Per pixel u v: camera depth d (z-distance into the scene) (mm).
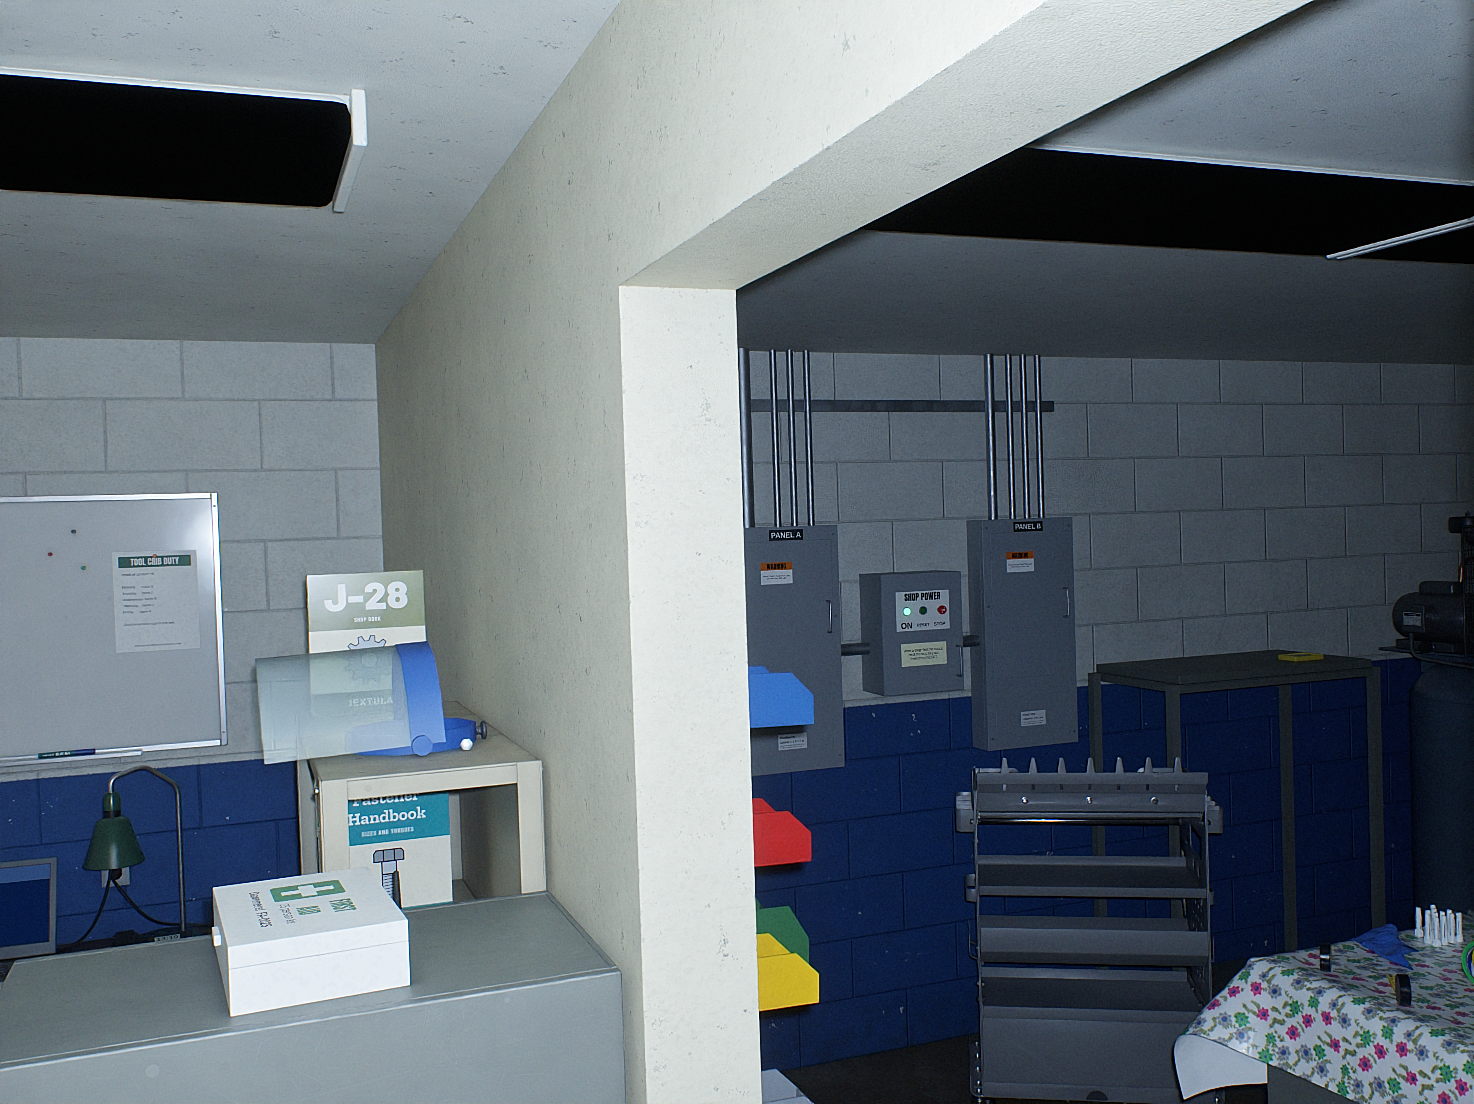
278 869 3803
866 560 4478
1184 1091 2595
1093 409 4806
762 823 1851
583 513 1655
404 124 1825
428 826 2274
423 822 2270
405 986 1479
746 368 4244
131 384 3654
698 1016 1510
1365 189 2214
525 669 2026
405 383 3257
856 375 4458
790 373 4315
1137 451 4877
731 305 1517
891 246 2741
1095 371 4807
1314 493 5184
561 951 1585
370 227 2424
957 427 4601
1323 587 5204
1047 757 4746
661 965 1493
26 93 1539
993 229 2288
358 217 2346
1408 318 4052
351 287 2998
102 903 3508
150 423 3672
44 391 3576
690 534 1501
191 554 3701
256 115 1630
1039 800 3813
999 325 3920
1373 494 5294
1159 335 4257
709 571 1510
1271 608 5111
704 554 1508
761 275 1435
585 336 1613
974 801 3854
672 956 1498
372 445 3888
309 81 1641
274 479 3791
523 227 1920
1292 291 3476
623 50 1418
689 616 1502
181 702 3695
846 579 4451
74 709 3598
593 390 1587
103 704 3624
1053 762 4756
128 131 1594
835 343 4198
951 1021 4612
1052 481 4744
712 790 1514
